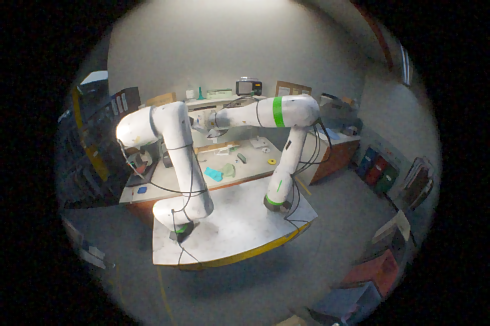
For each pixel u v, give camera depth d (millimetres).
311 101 305
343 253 943
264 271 955
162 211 397
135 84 582
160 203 419
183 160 354
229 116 489
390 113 1092
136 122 233
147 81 636
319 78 1204
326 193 1844
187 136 342
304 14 478
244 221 634
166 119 279
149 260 814
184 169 367
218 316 443
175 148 326
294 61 980
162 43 459
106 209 1108
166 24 318
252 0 337
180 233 492
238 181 939
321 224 1384
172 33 429
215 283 808
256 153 1214
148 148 1032
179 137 319
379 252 441
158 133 298
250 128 1390
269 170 1009
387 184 1315
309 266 932
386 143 1422
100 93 1056
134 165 795
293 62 987
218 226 600
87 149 556
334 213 1498
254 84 936
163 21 272
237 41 707
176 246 466
